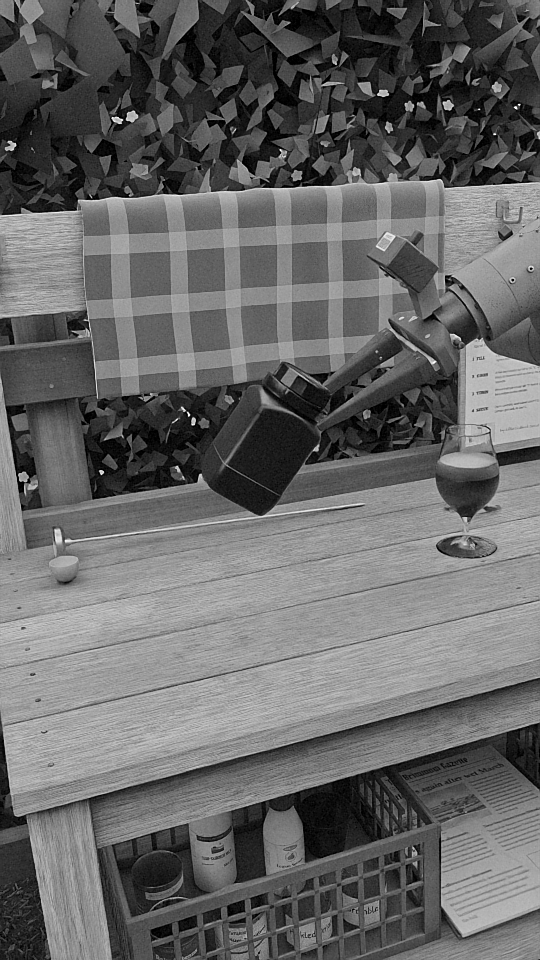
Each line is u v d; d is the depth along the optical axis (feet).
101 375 4.300
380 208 4.553
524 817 4.823
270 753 3.086
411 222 4.631
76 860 2.863
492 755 5.359
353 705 3.001
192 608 3.773
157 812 2.993
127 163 5.255
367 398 2.866
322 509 4.784
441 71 5.625
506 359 5.173
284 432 2.891
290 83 5.527
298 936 3.879
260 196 4.355
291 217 4.408
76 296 4.205
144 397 5.720
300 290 4.553
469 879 4.417
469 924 4.149
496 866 4.490
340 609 3.685
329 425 2.917
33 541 4.727
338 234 4.517
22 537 4.511
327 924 4.089
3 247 4.029
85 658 3.411
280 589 3.904
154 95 5.514
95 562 4.318
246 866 4.685
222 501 5.042
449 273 4.850
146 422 5.798
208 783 3.031
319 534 4.502
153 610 3.776
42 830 2.790
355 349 4.718
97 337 4.242
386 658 3.281
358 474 5.299
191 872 4.666
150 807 2.978
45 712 3.065
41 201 5.588
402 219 4.609
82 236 4.140
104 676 3.273
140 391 4.401
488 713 3.385
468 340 2.956
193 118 5.822
